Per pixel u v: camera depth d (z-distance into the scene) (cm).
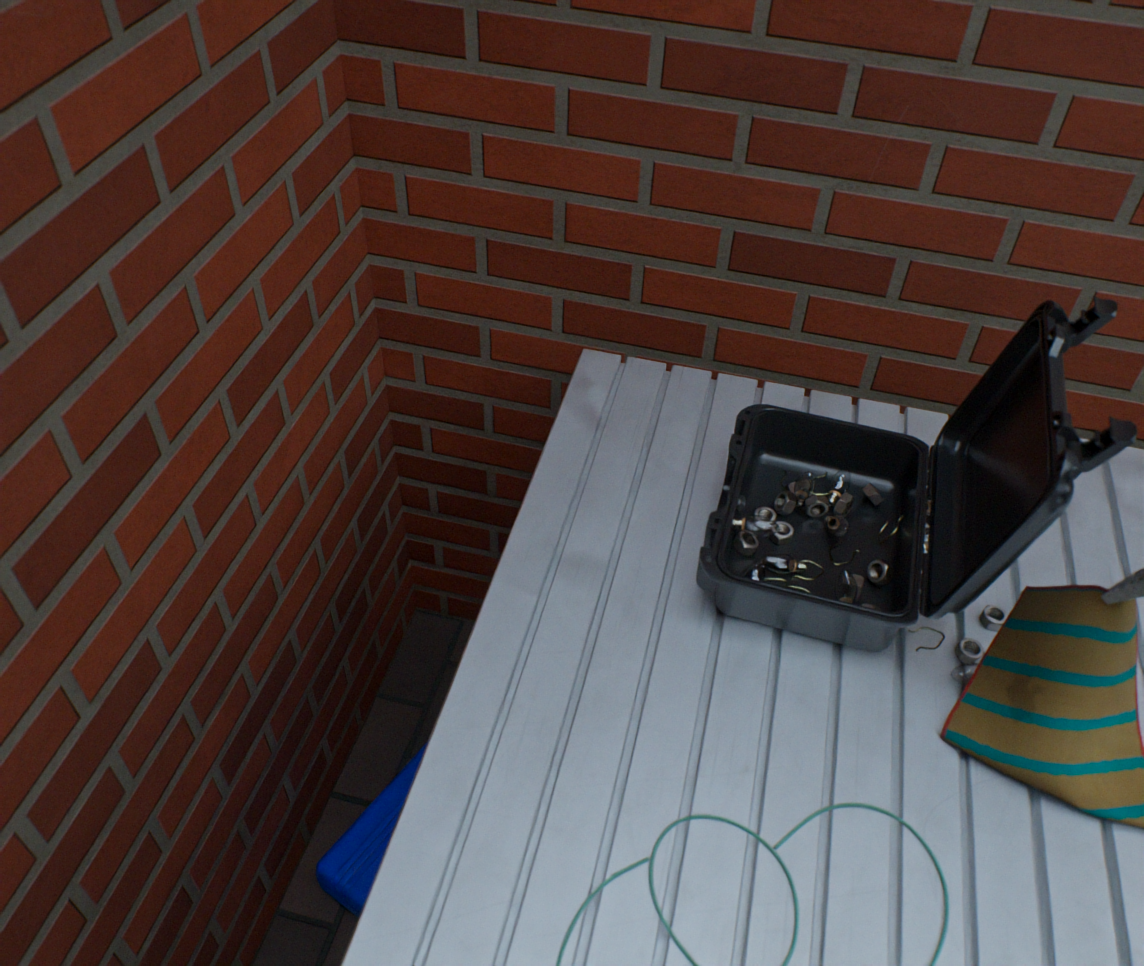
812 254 126.3
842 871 81.8
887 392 138.2
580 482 113.6
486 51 118.1
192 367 104.4
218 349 108.8
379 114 127.3
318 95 119.5
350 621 166.2
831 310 131.3
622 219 129.4
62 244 81.9
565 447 115.8
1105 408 131.6
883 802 86.3
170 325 99.1
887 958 77.1
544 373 150.8
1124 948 79.1
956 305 126.4
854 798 86.4
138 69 86.8
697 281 133.1
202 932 134.0
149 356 96.7
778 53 110.3
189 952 131.3
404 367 156.9
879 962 76.9
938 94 109.3
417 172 131.8
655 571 103.3
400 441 169.0
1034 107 107.8
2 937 92.2
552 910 78.5
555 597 100.3
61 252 82.0
